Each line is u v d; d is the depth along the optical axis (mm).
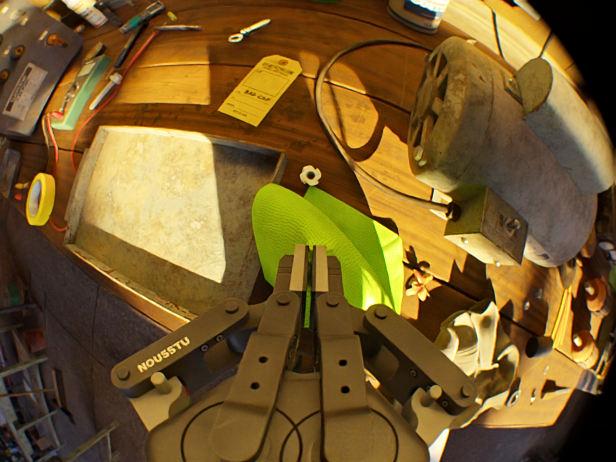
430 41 207
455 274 233
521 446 664
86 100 338
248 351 72
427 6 140
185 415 59
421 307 244
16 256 1801
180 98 297
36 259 1652
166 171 297
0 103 220
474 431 902
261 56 271
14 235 1813
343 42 245
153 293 300
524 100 57
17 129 322
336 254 142
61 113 310
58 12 274
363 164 254
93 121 337
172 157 295
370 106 246
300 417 58
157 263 303
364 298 177
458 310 232
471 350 195
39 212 337
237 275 282
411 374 65
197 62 292
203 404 63
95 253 328
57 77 353
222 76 283
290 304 94
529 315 193
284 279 114
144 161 305
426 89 145
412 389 68
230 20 278
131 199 310
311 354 230
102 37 353
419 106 166
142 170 305
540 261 122
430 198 237
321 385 63
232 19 277
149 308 313
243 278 254
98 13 307
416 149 161
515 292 204
